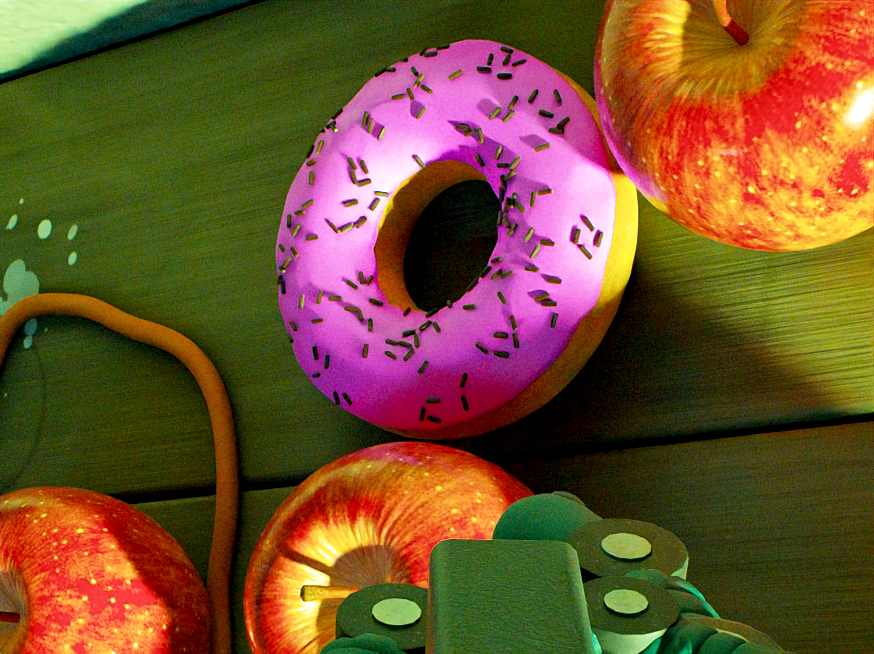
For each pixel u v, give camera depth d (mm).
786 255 402
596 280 399
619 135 359
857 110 331
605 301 404
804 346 397
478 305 410
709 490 407
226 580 483
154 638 443
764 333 403
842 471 389
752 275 406
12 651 440
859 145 336
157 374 511
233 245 499
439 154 427
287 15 496
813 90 330
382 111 430
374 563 385
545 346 403
